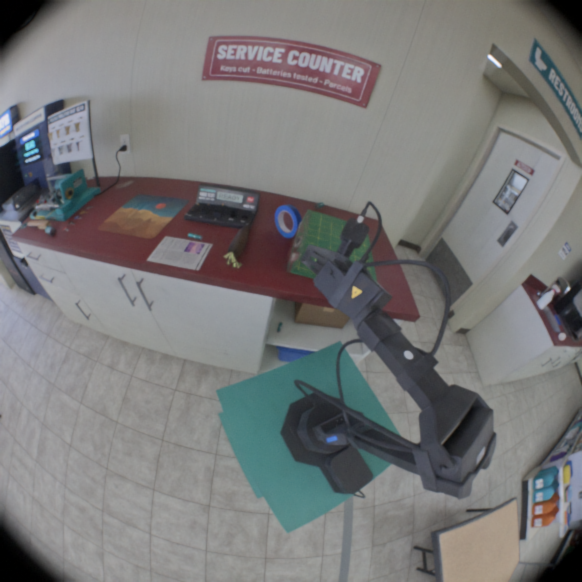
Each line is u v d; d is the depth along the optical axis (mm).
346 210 1059
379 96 627
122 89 517
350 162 869
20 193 548
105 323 916
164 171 901
